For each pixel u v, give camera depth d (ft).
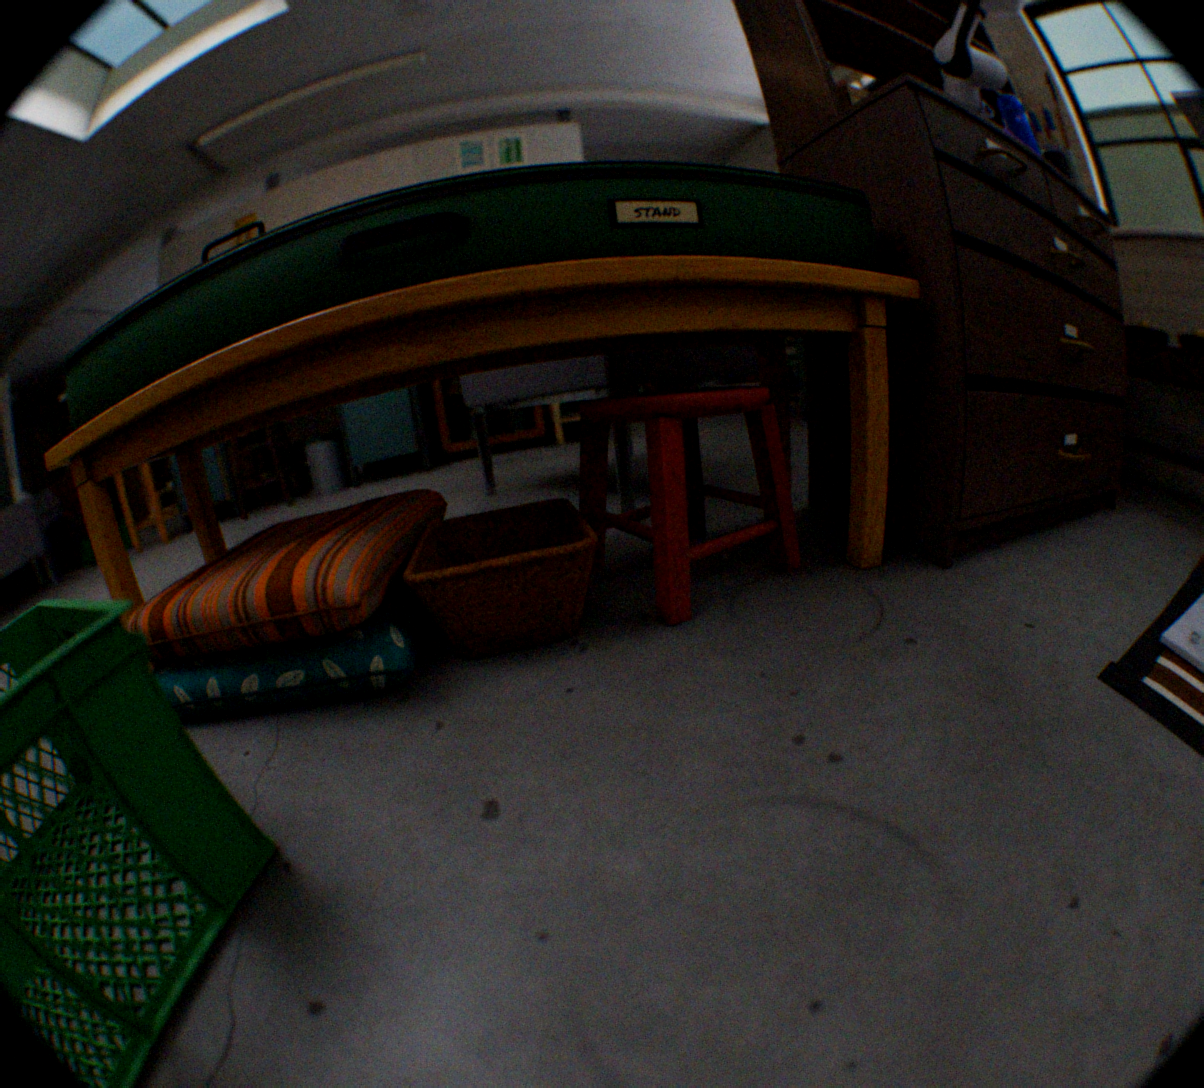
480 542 2.292
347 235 1.274
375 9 2.720
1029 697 1.063
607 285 1.447
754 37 1.761
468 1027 0.525
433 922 0.758
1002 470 1.867
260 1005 0.445
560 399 3.421
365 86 4.748
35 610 0.760
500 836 1.001
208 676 1.369
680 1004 0.568
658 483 1.792
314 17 2.299
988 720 1.046
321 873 0.846
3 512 3.623
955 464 1.798
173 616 1.280
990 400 1.709
